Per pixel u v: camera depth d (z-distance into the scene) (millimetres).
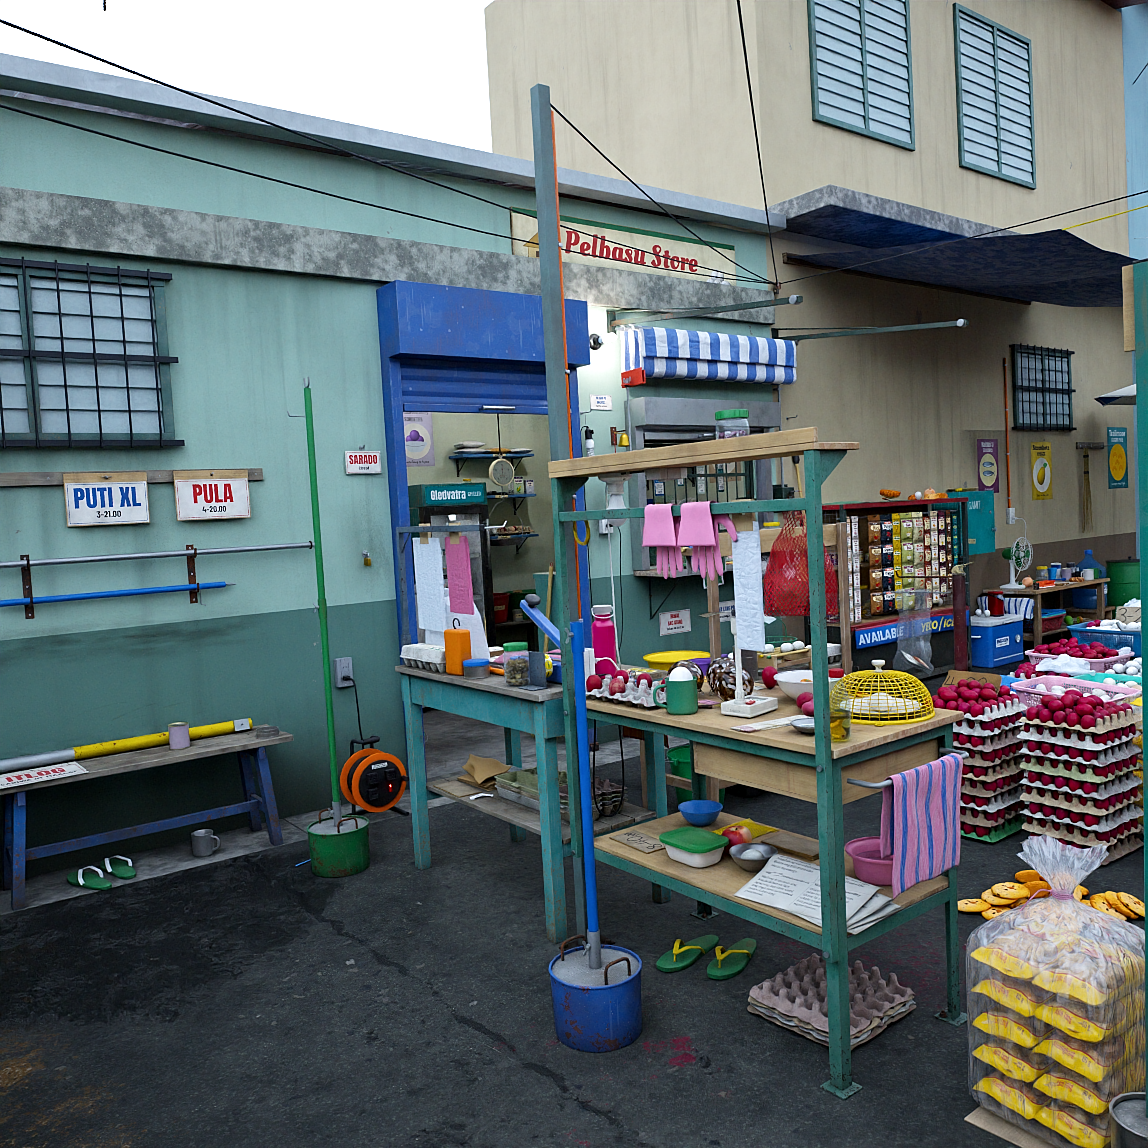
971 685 3576
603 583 5245
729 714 2328
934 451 7090
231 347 4032
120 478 3760
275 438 4151
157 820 3885
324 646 3490
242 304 4056
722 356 5476
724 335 5497
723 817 2826
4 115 3519
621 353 5261
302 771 4247
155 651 3872
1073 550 8377
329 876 3450
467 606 3181
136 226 3754
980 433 7458
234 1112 2071
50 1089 2190
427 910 3115
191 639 3955
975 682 3575
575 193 4993
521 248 4866
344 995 2574
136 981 2714
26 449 3585
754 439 2027
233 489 4011
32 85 3457
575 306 4851
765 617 2247
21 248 3562
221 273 4002
